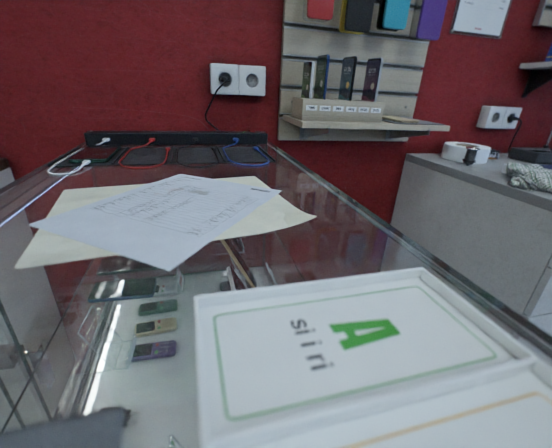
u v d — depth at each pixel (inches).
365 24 33.79
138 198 17.80
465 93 45.82
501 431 6.12
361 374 7.23
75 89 32.81
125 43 32.27
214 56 35.02
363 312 9.29
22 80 31.28
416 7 38.39
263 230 14.60
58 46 30.90
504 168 37.93
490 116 46.85
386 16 34.01
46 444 5.38
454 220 39.46
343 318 9.01
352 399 6.62
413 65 40.97
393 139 45.02
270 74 37.46
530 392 6.97
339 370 7.31
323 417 5.88
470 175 36.63
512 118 47.33
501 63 45.27
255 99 38.25
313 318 8.95
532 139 53.28
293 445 5.70
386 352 7.88
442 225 41.48
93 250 12.17
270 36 35.66
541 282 29.88
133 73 33.61
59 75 31.92
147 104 35.28
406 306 9.64
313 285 9.96
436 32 36.29
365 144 45.02
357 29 33.78
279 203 18.14
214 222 15.15
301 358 7.59
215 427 5.93
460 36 41.81
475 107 47.35
